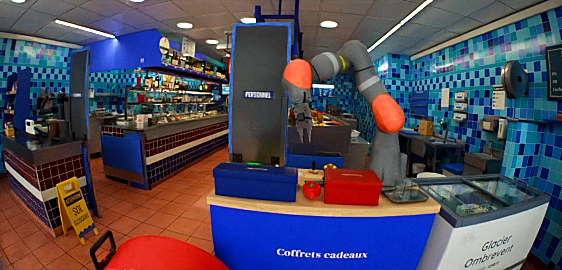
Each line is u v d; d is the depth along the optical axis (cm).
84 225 130.3
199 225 203.1
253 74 140.8
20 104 153.1
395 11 223.8
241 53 139.7
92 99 386.4
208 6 245.4
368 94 111.3
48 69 249.1
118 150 261.3
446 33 251.4
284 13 272.8
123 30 295.1
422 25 246.9
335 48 444.5
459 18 193.1
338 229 87.2
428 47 337.3
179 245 71.7
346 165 238.2
